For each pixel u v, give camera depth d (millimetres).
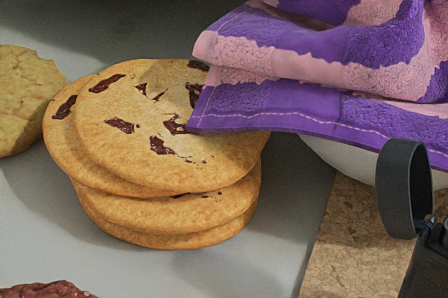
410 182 334
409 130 358
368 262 396
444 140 356
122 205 384
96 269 390
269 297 385
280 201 425
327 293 383
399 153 311
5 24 509
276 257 401
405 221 320
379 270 393
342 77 360
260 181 407
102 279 386
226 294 385
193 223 382
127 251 398
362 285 387
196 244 399
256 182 403
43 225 405
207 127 387
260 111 374
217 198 391
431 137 356
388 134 357
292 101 370
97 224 405
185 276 390
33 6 523
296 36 370
